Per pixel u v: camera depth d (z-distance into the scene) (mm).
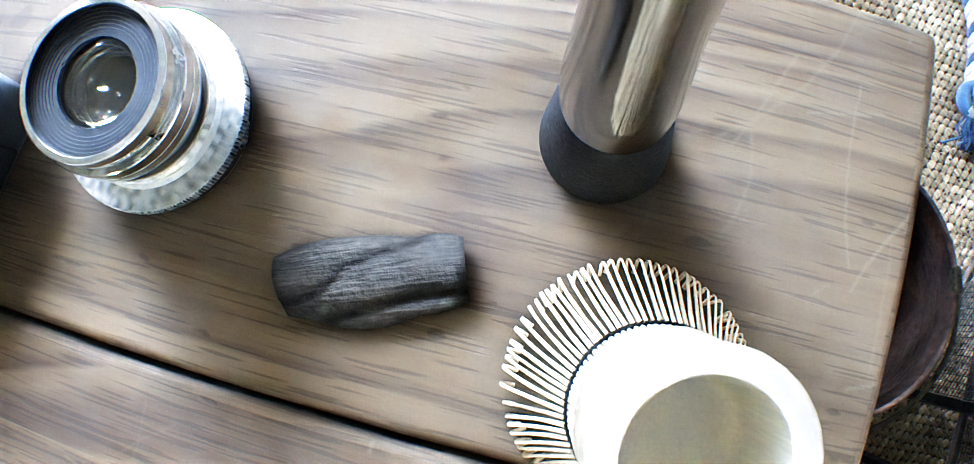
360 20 217
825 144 203
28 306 223
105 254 221
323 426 212
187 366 217
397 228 213
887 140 201
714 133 206
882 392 735
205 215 218
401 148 214
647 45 103
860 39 204
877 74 203
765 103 205
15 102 210
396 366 210
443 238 207
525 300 208
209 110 201
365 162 215
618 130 145
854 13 205
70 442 218
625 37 103
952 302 702
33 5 229
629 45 105
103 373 219
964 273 926
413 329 211
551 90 211
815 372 200
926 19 975
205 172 205
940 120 965
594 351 146
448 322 210
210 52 207
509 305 209
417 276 204
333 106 217
